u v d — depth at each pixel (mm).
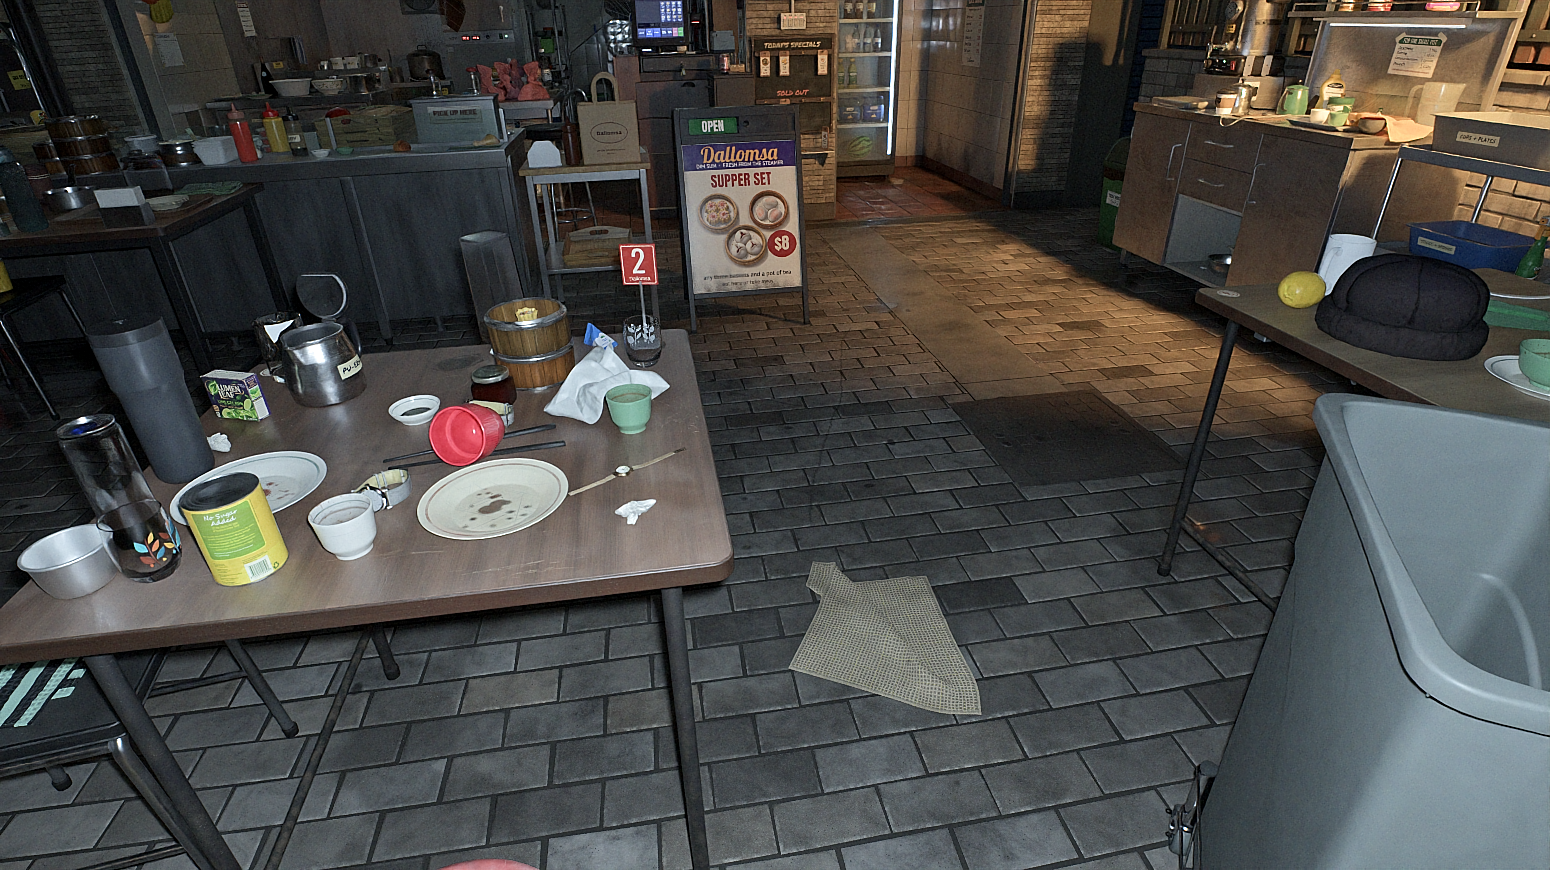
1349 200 2851
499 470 998
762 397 2932
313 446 1099
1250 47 3550
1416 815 582
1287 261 3097
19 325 3419
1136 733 1520
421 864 1313
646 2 5189
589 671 1709
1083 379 3011
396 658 1753
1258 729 950
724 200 3418
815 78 5037
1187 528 1832
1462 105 2873
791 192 3454
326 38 8000
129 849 1339
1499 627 860
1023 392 2916
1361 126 2793
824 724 1565
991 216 5498
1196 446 1767
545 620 1859
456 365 1353
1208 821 1115
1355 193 2841
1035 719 1560
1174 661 1687
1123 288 4003
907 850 1320
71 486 2464
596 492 973
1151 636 1757
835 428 2696
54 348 3169
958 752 1495
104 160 2916
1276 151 3091
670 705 1617
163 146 2943
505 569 838
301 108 5708
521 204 3496
